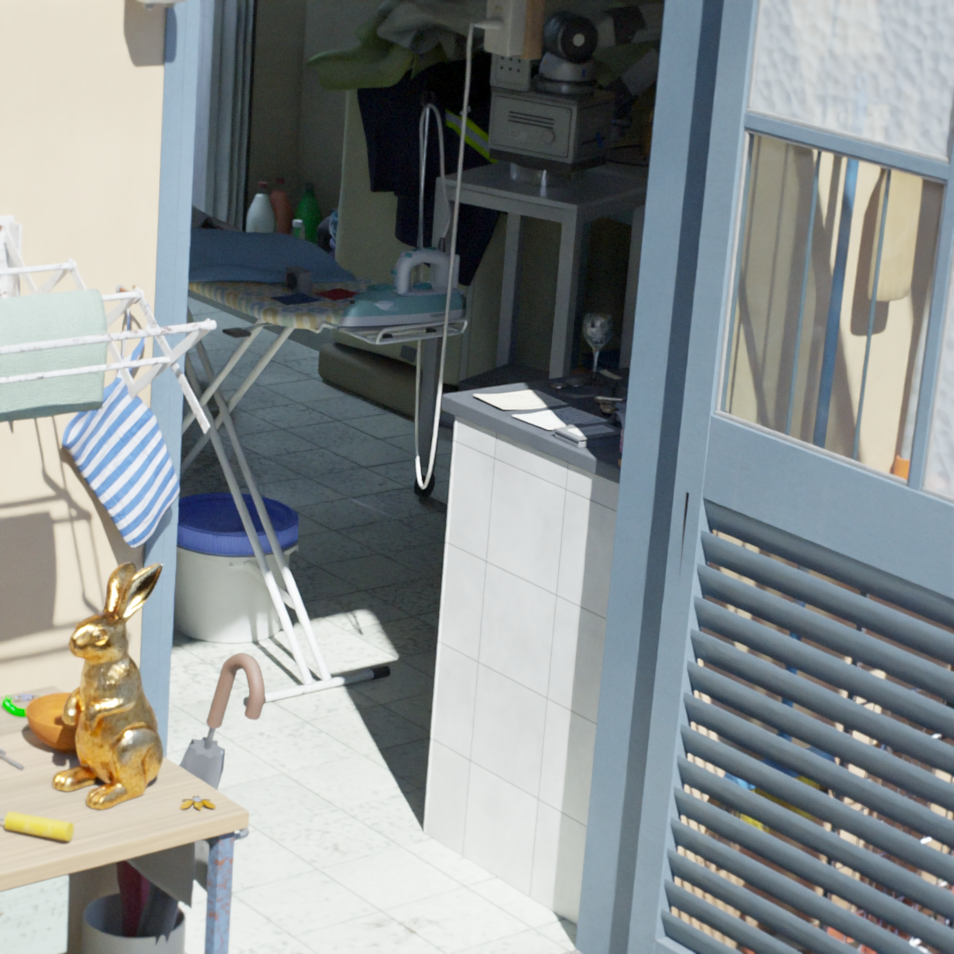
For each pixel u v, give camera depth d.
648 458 4.606
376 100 7.936
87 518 3.819
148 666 3.952
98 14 3.599
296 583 6.650
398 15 7.821
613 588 4.721
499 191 6.996
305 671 5.987
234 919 4.952
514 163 7.116
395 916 5.010
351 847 5.272
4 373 3.230
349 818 5.396
